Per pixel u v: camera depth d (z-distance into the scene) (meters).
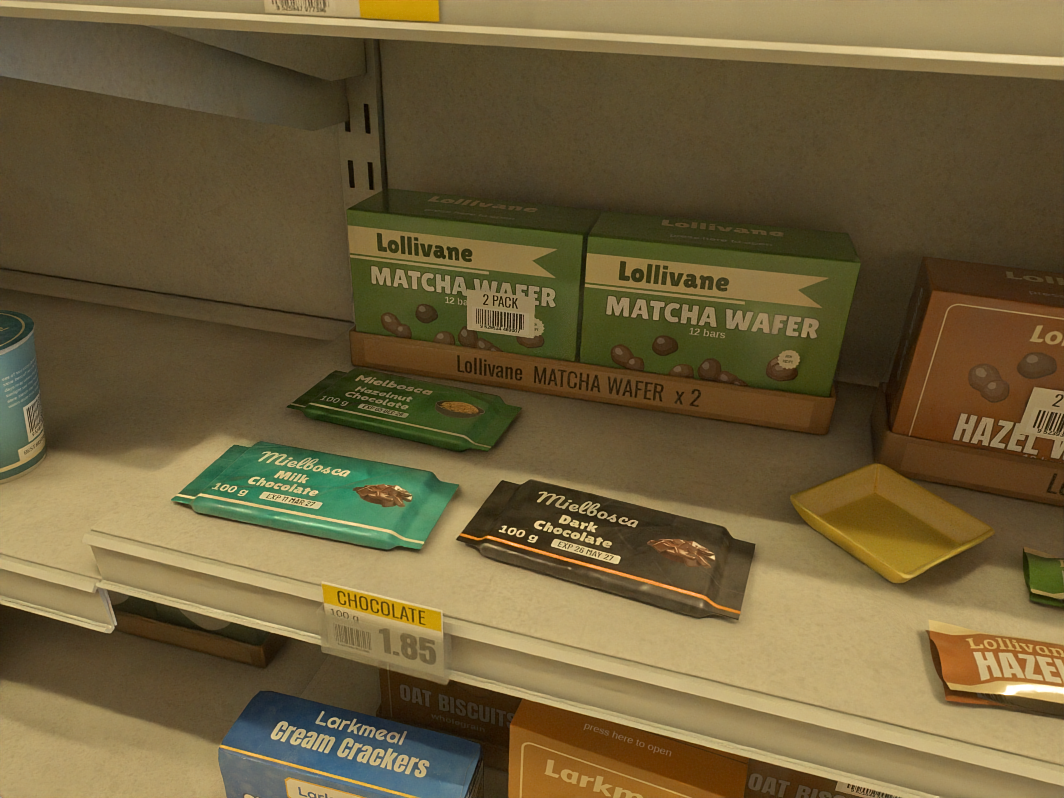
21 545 0.516
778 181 0.629
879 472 0.524
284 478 0.501
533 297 0.606
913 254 0.625
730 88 0.608
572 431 0.589
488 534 0.459
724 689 0.380
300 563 0.449
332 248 0.774
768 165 0.626
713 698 0.380
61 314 0.851
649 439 0.583
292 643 0.872
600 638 0.406
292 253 0.789
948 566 0.466
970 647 0.391
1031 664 0.376
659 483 0.532
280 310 0.827
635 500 0.514
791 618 0.423
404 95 0.684
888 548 0.471
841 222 0.629
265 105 0.584
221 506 0.476
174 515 0.484
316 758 0.571
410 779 0.559
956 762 0.361
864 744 0.372
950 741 0.359
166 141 0.772
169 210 0.808
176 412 0.674
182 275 0.841
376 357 0.663
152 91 0.476
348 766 0.567
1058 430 0.502
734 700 0.378
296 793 0.572
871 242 0.630
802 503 0.492
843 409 0.634
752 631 0.414
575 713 0.522
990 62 0.234
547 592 0.435
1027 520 0.509
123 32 0.449
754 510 0.509
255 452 0.527
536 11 0.269
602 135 0.652
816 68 0.586
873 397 0.654
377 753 0.577
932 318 0.501
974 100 0.567
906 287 0.637
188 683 0.819
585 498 0.493
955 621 0.425
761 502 0.517
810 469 0.554
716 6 0.253
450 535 0.476
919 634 0.416
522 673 0.418
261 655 0.829
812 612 0.428
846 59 0.246
